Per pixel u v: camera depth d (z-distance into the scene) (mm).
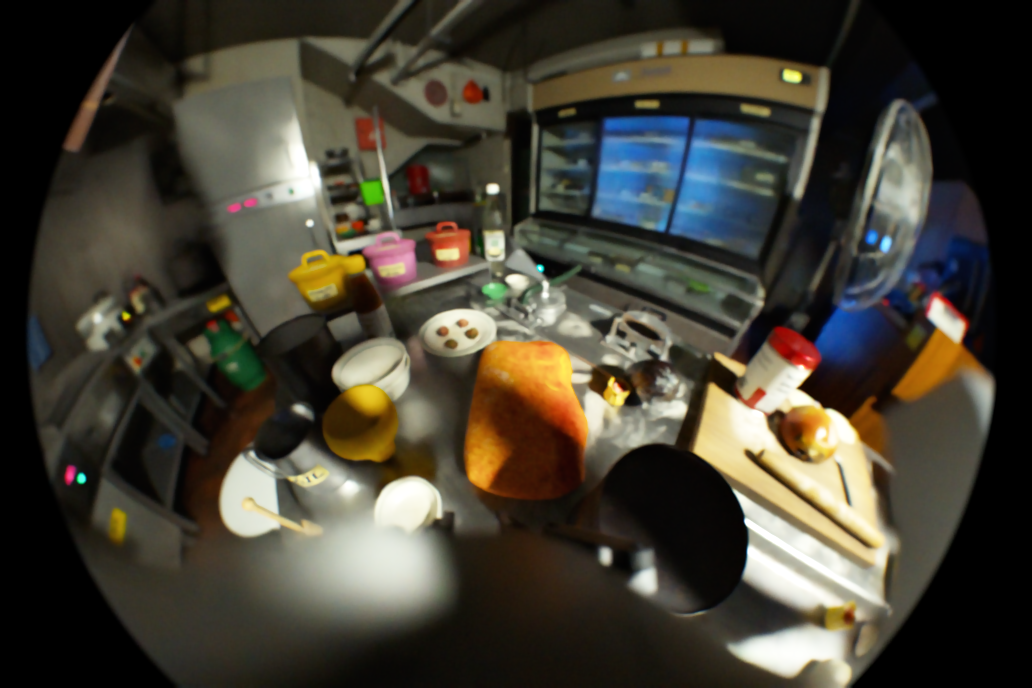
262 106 599
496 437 238
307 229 1095
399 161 2373
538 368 316
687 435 278
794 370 205
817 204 1289
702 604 66
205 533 447
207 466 710
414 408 322
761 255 920
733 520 99
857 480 127
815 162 1122
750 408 269
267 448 170
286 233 1016
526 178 2676
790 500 155
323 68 1093
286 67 789
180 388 854
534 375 305
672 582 80
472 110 1967
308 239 1124
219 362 996
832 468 161
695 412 309
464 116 1953
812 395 698
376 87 1373
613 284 1546
